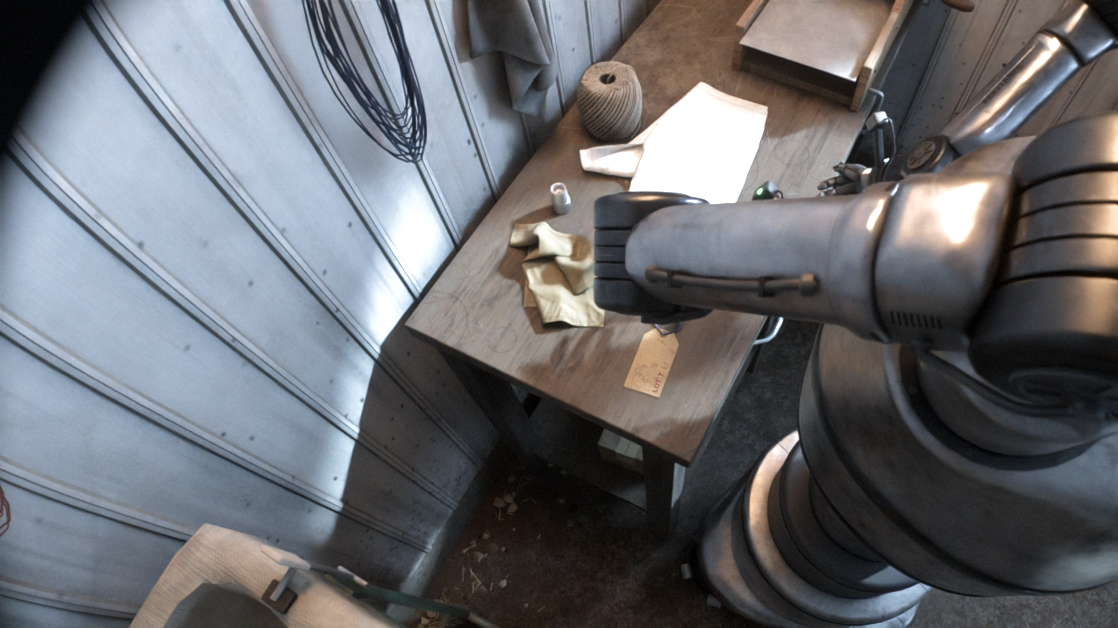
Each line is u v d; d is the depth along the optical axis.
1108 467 0.375
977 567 0.508
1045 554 0.434
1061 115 1.465
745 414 1.721
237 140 0.579
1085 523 0.387
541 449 1.507
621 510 1.624
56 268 0.461
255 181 0.622
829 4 1.084
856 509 0.611
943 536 0.503
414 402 1.121
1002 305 0.241
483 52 0.833
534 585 1.556
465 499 1.533
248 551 0.612
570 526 1.610
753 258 0.345
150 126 0.488
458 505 1.497
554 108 1.113
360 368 0.936
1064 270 0.218
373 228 0.822
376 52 0.684
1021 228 0.242
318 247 0.751
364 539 1.162
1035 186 0.241
